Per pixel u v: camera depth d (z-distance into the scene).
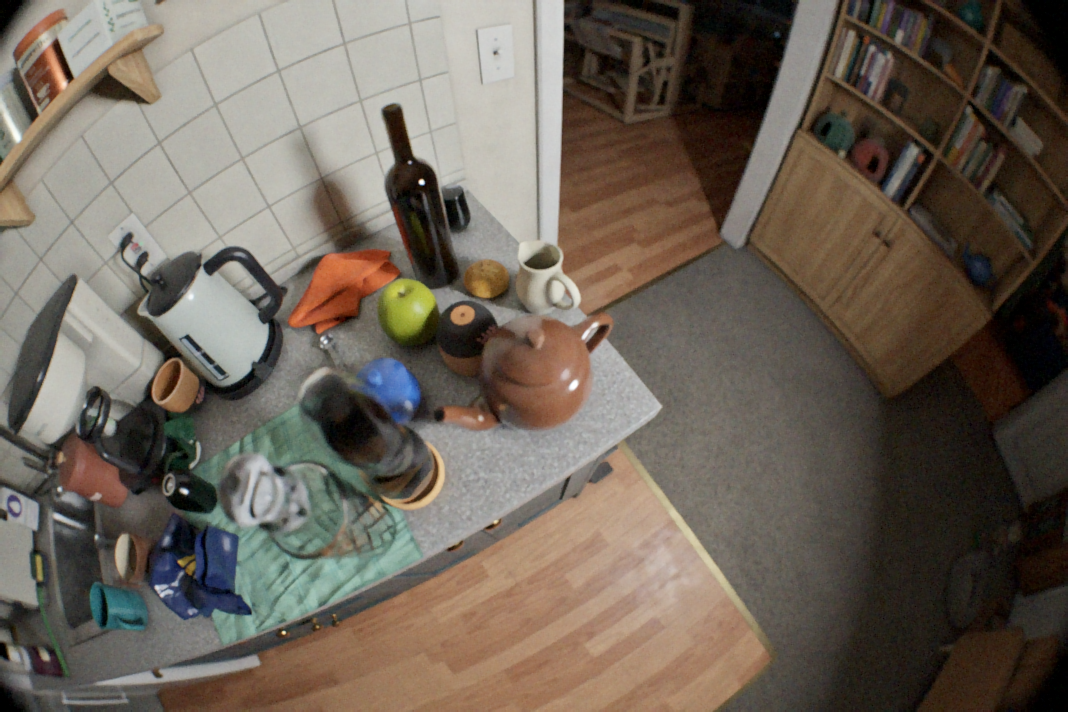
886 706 0.625
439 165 0.675
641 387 0.515
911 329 1.121
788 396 1.463
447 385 0.527
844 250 1.324
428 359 0.549
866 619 0.906
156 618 0.320
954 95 0.525
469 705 0.935
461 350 0.482
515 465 0.468
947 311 0.904
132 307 0.449
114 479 0.397
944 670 0.502
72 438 0.329
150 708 0.643
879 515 1.130
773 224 1.648
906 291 1.084
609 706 0.916
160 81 0.251
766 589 1.072
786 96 1.121
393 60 0.459
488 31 0.493
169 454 0.435
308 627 0.792
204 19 0.232
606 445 0.477
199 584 0.322
